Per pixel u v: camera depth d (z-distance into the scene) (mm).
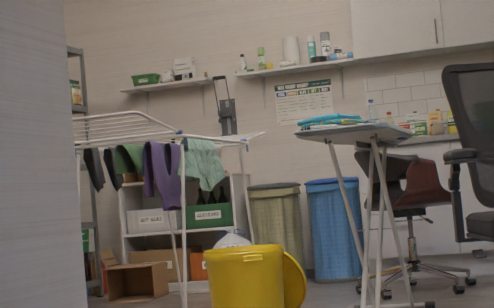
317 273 6258
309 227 6656
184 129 6953
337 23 6613
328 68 6623
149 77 6844
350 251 6164
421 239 5841
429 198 4953
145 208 7022
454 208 3169
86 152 4163
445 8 6092
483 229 2979
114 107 7127
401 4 6179
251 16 6806
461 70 3422
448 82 3393
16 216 1351
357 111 6562
